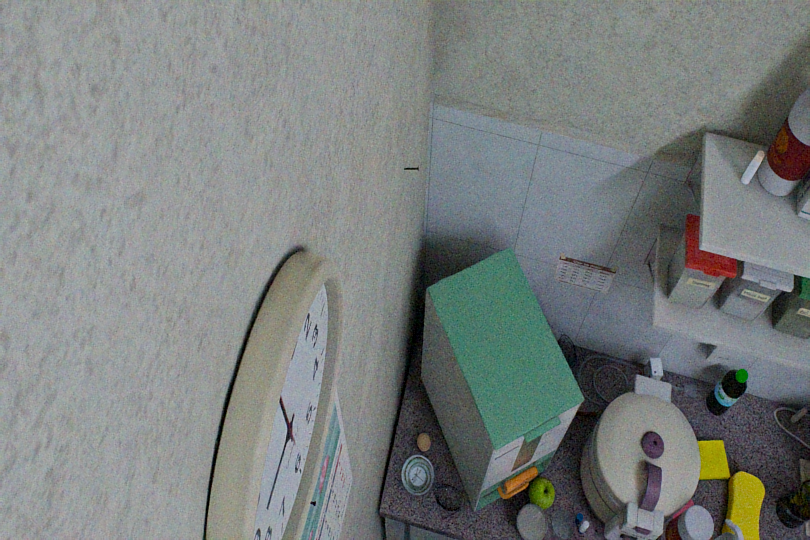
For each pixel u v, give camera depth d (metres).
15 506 0.305
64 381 0.326
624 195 1.643
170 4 0.362
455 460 2.034
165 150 0.384
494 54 1.442
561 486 2.047
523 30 1.378
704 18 1.256
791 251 1.322
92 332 0.343
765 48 1.270
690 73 1.353
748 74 1.321
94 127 0.314
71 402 0.335
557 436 1.797
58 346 0.316
